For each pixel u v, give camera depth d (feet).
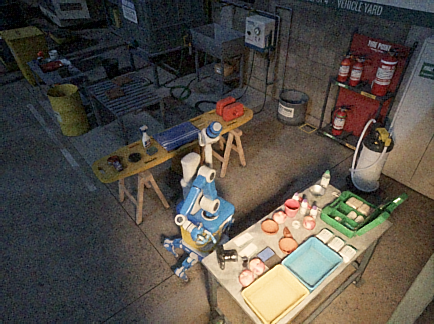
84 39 24.893
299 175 12.448
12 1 19.790
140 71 20.237
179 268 8.502
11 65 20.232
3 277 9.342
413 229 10.379
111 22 28.192
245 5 16.027
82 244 10.140
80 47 23.580
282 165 12.929
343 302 8.566
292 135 14.538
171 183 12.225
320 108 15.128
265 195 11.645
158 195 10.728
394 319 6.374
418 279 5.520
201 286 8.966
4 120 15.920
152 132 14.926
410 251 9.752
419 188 11.541
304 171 12.624
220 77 17.560
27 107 16.888
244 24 16.726
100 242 10.183
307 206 7.868
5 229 10.679
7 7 19.049
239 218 10.832
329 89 13.176
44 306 8.647
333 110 13.680
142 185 9.954
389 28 11.383
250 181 12.233
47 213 11.174
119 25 25.064
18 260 9.757
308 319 7.681
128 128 15.207
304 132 14.705
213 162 13.153
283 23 14.769
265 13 15.108
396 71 11.643
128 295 8.811
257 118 15.710
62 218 10.984
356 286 8.906
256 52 16.875
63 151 13.907
